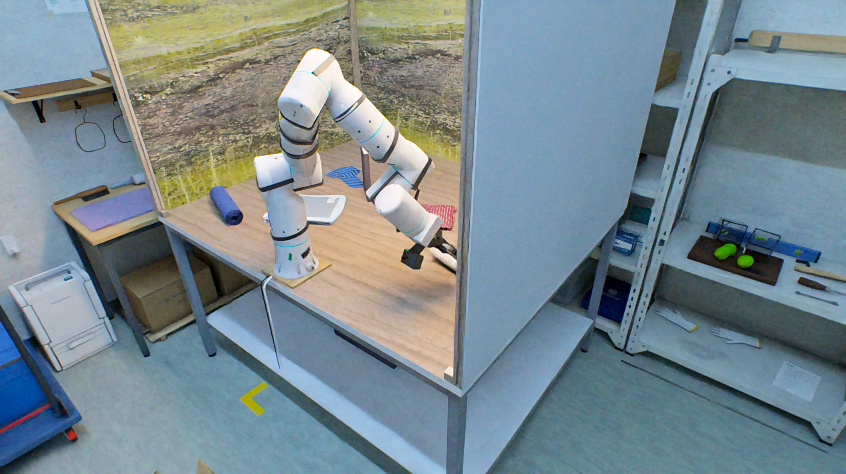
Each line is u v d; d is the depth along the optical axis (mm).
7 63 2149
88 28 2333
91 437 2124
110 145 2574
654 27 1577
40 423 1990
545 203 1285
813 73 1628
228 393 2327
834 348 2293
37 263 2493
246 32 2174
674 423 2147
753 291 1992
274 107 2415
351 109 1233
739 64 1770
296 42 2398
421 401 1983
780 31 1955
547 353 2210
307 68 1175
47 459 2033
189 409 2248
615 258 2356
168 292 2640
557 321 2401
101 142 2537
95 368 2481
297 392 2327
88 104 2423
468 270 1045
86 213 2316
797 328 2363
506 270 1214
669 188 2065
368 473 1959
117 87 1809
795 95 2006
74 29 2293
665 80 2042
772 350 2373
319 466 1989
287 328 2382
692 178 2346
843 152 1980
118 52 1801
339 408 1958
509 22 852
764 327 2462
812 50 1903
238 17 2123
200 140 2162
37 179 2375
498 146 968
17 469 1995
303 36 2419
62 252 2565
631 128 1749
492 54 841
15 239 2386
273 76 2355
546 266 1464
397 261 1766
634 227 2492
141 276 2696
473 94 853
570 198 1441
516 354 2207
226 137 2259
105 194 2532
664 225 2117
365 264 1751
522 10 875
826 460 1982
